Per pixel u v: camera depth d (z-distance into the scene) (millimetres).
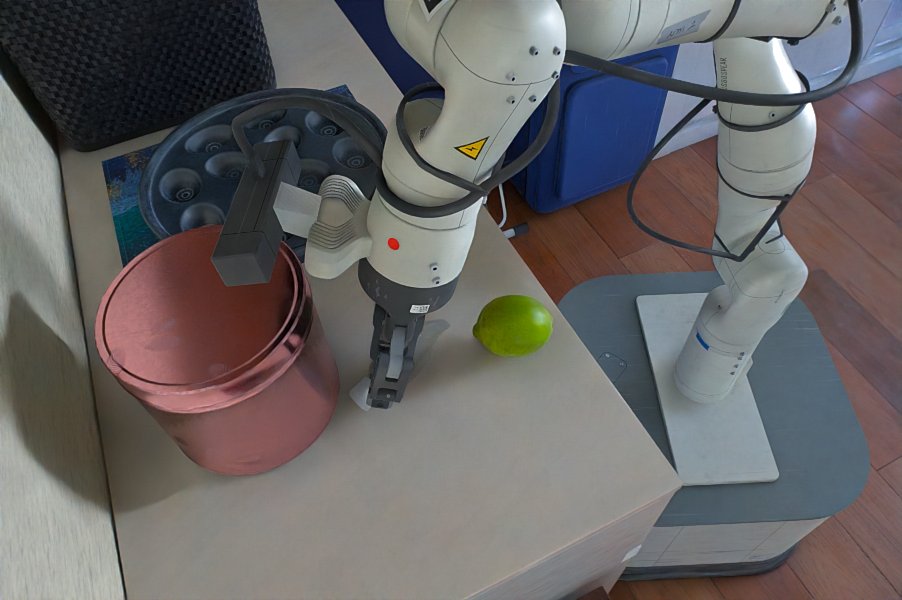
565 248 1649
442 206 385
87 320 644
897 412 1339
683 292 1178
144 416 577
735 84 591
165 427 490
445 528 506
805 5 450
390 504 520
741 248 809
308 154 744
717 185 1761
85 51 709
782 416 1023
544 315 567
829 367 1072
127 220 725
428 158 368
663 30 393
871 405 1351
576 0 361
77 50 705
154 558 501
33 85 722
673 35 405
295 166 476
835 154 1817
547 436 549
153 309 469
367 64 889
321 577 488
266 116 808
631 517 525
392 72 1384
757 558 1099
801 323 1127
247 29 772
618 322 1145
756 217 777
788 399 1041
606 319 1150
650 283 1194
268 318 460
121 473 545
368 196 698
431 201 393
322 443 554
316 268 422
